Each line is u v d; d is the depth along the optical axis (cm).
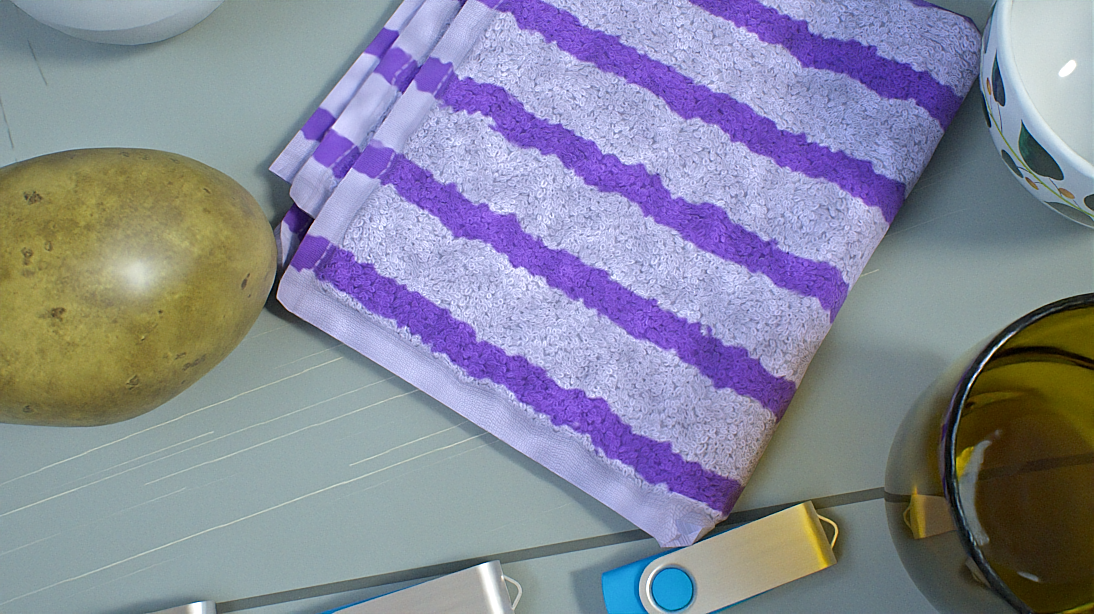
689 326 34.2
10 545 35.4
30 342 30.0
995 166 36.7
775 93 35.8
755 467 33.9
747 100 35.8
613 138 35.8
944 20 35.2
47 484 35.8
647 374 33.9
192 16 36.1
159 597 34.8
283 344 36.5
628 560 34.4
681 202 35.2
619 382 33.9
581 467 34.0
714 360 33.7
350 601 34.5
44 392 30.7
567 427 34.1
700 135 35.6
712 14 36.6
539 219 35.3
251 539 35.1
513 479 35.1
